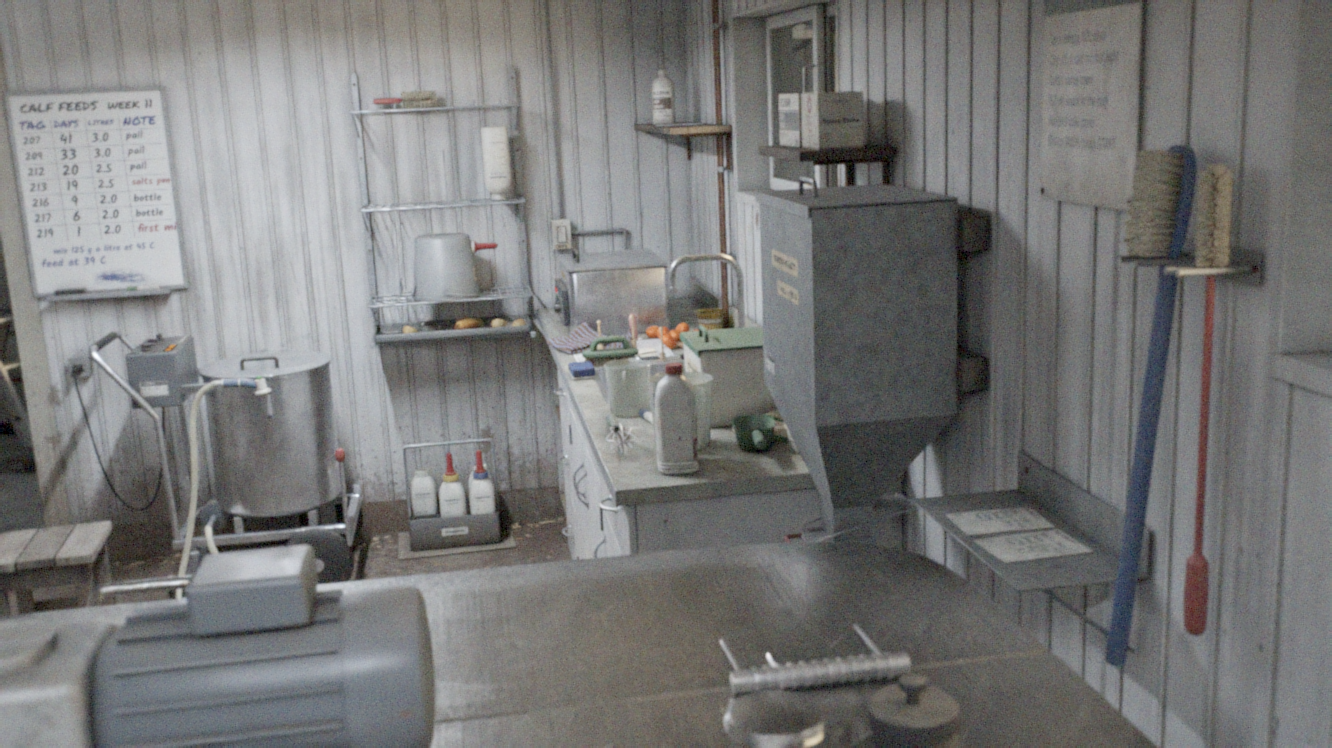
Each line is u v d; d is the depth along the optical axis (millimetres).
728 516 2848
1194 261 1648
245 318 5076
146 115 4849
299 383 4583
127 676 976
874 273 2339
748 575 1582
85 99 4803
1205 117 1644
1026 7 2112
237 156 4949
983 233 2327
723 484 2818
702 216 5062
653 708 1248
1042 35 2073
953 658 1341
